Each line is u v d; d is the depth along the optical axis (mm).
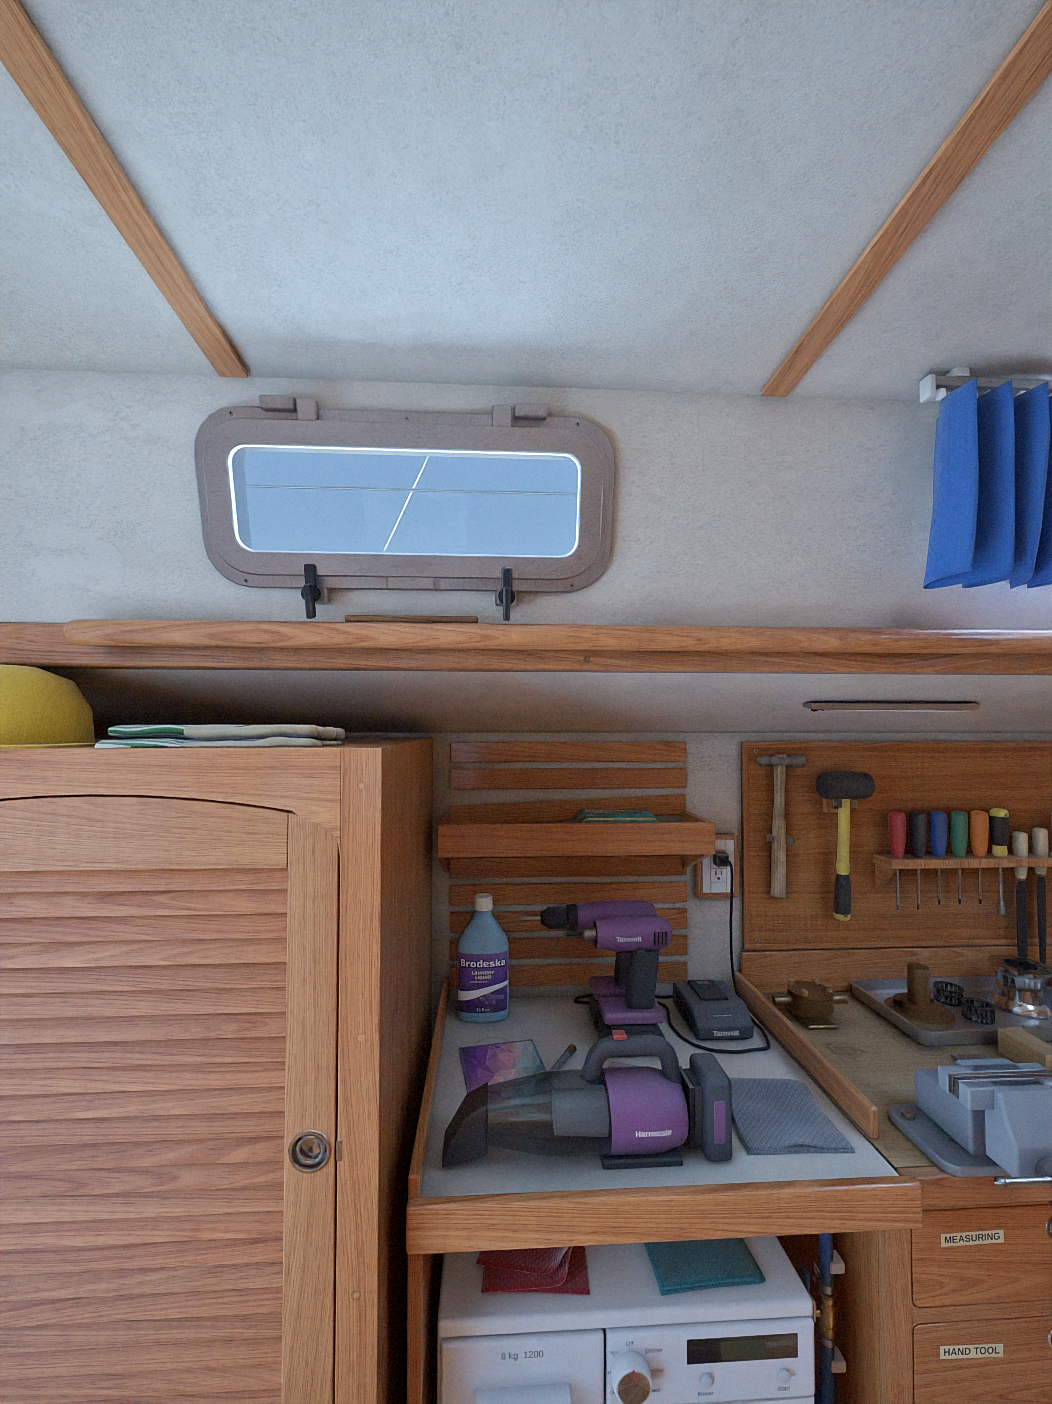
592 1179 763
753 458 759
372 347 655
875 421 757
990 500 681
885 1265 804
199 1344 644
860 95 409
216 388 705
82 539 737
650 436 746
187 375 700
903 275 560
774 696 983
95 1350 637
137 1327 639
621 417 739
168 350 659
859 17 366
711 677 863
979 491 695
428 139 437
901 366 689
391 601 776
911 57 387
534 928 1276
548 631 740
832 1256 890
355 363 681
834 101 412
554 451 718
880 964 1310
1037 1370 810
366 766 661
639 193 479
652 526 772
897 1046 1081
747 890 1297
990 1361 806
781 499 773
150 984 645
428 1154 807
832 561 797
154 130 430
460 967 1171
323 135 434
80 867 640
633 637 745
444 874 1274
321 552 731
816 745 1315
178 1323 642
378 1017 654
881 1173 774
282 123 426
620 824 1125
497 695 957
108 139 436
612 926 1061
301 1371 639
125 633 709
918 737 1346
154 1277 640
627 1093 788
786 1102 903
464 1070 999
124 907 647
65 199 483
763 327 627
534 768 1292
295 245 526
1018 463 685
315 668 777
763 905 1300
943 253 536
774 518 779
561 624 749
